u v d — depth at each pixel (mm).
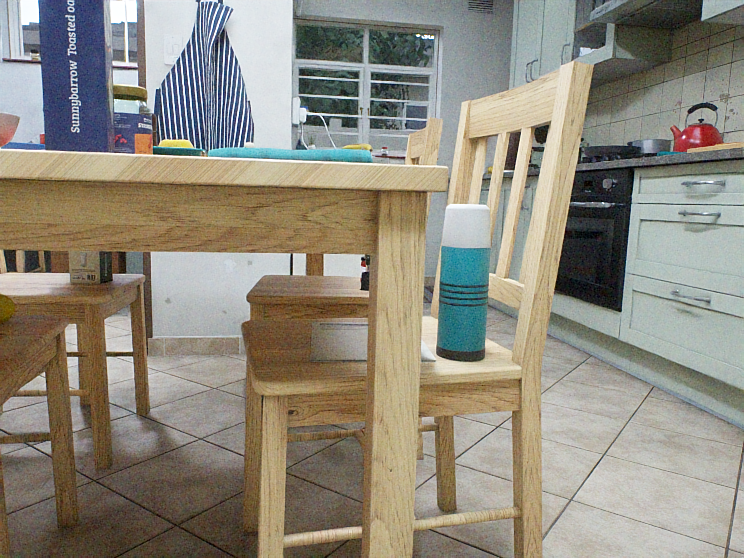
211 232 693
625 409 2055
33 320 1141
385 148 4714
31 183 652
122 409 1920
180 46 2405
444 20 4642
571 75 861
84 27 628
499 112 1117
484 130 1167
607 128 3517
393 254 714
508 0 4704
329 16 4491
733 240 1874
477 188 1189
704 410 2069
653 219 2250
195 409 1939
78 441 1664
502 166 1102
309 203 708
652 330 2266
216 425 1809
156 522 1266
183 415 1883
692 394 2131
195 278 2559
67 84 631
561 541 1238
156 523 1262
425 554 1178
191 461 1560
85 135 644
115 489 1401
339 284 1738
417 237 716
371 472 753
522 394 919
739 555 1205
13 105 4212
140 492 1390
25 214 656
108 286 1579
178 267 2540
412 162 1854
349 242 723
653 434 1836
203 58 2396
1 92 4187
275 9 2454
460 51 4699
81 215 666
